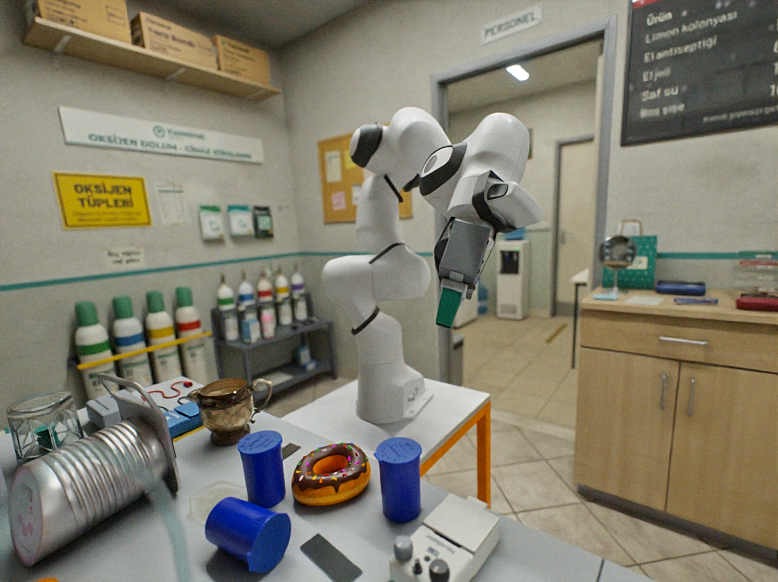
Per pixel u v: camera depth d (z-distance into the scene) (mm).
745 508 1320
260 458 457
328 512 461
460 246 482
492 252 5048
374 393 893
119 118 2159
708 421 1337
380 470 440
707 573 1318
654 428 1444
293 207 3177
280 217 3083
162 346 2262
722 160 1543
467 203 503
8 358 1882
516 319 4665
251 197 2864
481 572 372
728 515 1354
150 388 870
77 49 1910
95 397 2055
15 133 1841
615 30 1668
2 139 1808
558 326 4347
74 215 2038
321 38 2676
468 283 492
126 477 452
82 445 450
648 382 1427
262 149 2906
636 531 1506
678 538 1464
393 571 359
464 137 4984
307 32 2742
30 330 1939
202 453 600
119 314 2129
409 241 2547
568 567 372
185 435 657
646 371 1424
